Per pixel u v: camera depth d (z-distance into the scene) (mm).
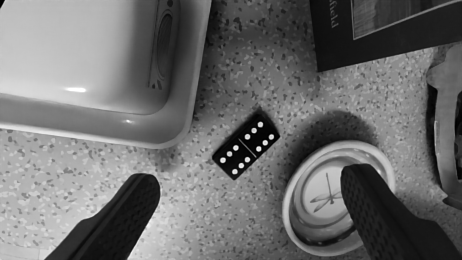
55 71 62
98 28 61
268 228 164
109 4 61
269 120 144
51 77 62
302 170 131
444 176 170
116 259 84
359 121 158
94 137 105
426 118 170
